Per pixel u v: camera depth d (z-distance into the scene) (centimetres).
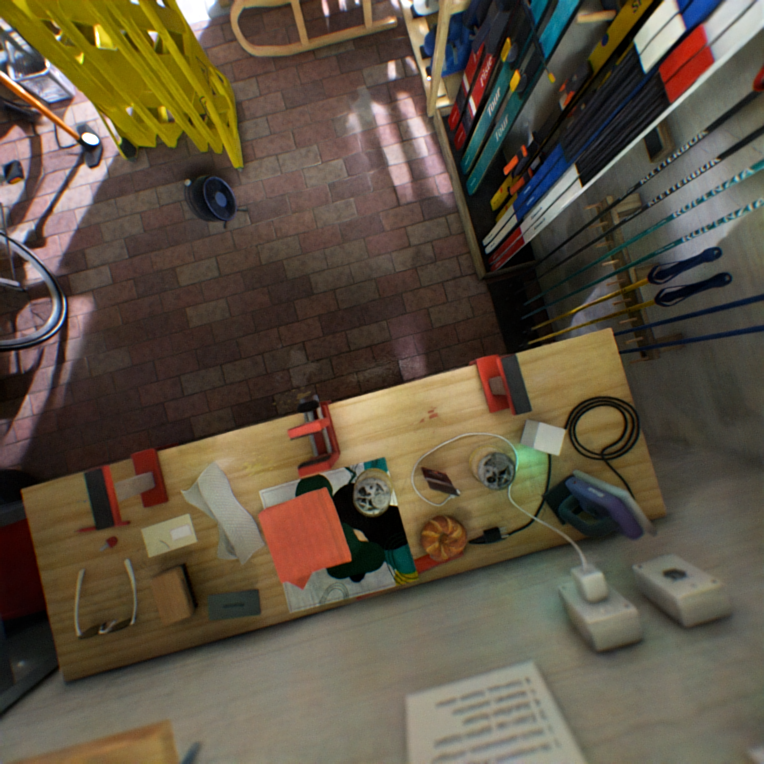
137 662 72.0
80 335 162.6
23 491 72.1
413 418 72.3
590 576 47.9
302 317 162.3
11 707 68.1
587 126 87.3
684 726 35.2
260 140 166.1
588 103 85.8
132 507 71.8
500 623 55.0
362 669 53.2
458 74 159.5
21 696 70.8
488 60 122.3
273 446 72.2
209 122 163.5
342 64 167.4
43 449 160.3
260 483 71.9
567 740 35.5
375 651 56.1
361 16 168.4
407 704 44.4
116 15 104.6
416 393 72.5
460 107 150.2
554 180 105.8
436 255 163.2
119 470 72.2
